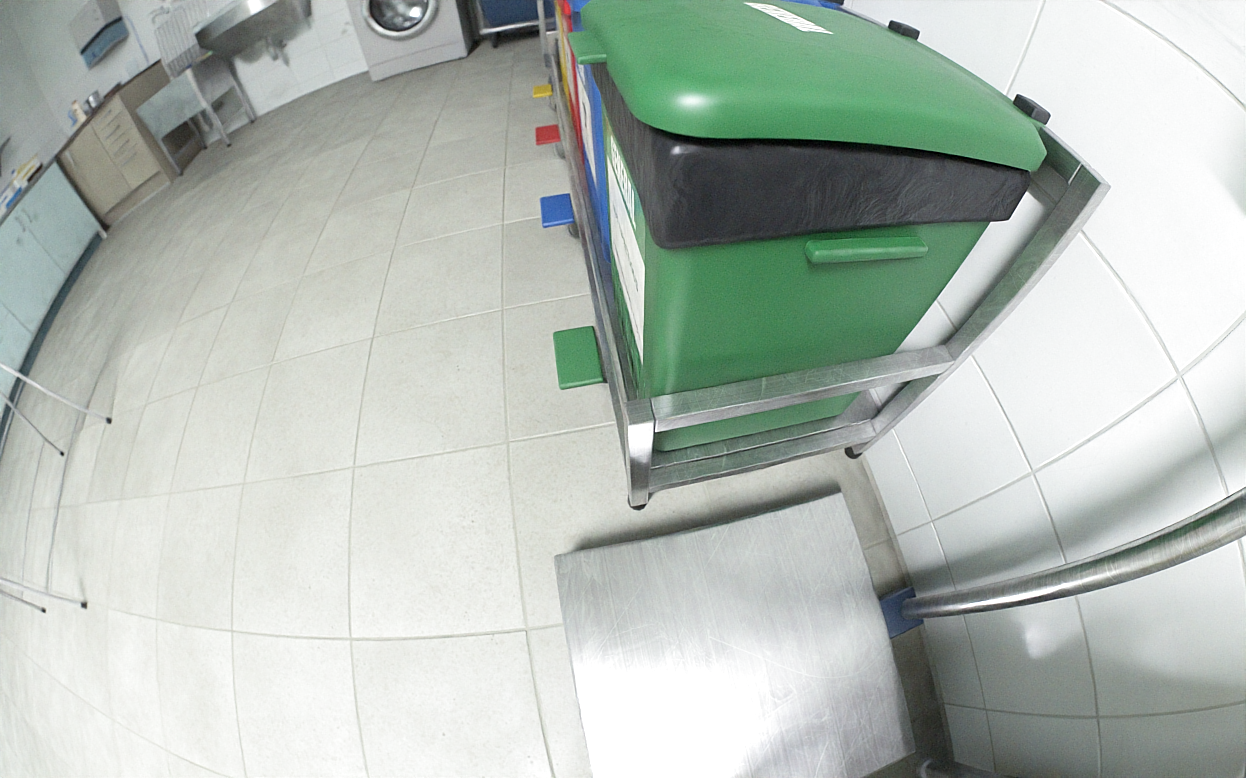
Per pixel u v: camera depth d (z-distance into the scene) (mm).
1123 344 200
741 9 241
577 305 823
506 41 2001
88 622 386
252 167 1405
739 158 193
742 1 268
